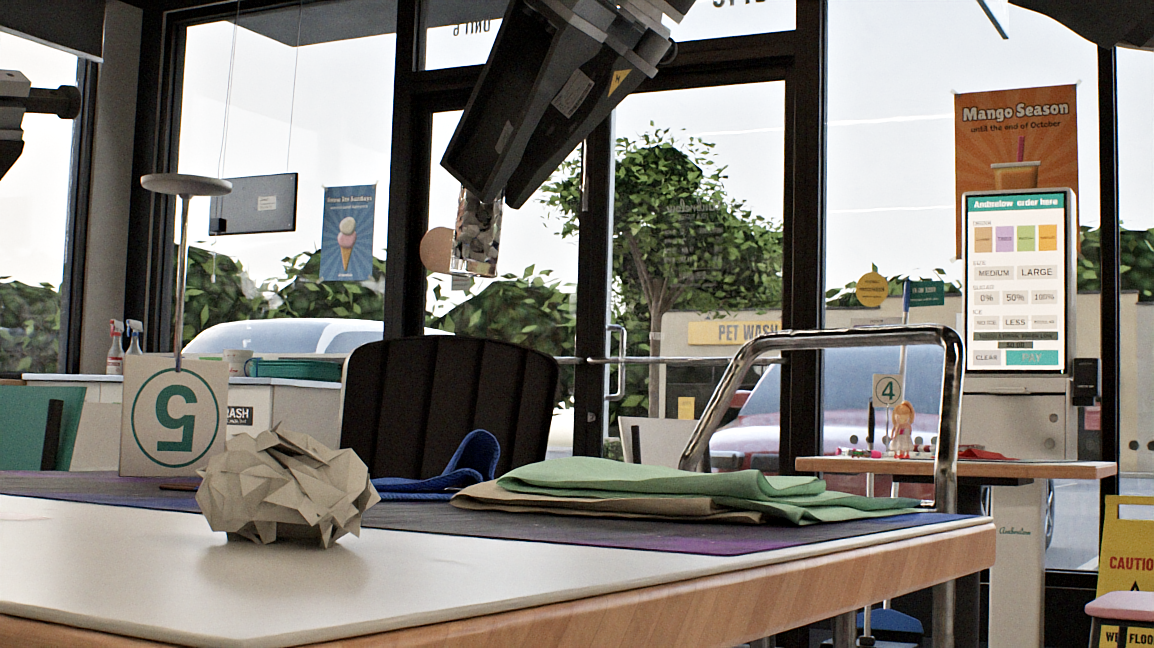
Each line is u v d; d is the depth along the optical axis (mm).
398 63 6148
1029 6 552
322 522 453
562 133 587
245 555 429
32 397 2007
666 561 459
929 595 4870
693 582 434
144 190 6773
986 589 4781
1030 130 4906
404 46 6141
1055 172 4854
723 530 605
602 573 414
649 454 3485
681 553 492
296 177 6283
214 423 963
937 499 1927
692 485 648
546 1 514
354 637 293
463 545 498
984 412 4496
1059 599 4665
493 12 7437
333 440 5817
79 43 6486
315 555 439
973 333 4581
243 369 6072
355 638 293
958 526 711
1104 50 4767
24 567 366
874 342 2163
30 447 1973
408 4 6152
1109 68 4755
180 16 6794
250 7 6583
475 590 360
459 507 700
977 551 737
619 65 577
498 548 490
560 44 516
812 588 520
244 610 304
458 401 2749
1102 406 4675
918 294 5045
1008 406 4462
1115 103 4771
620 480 666
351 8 7413
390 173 6116
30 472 920
